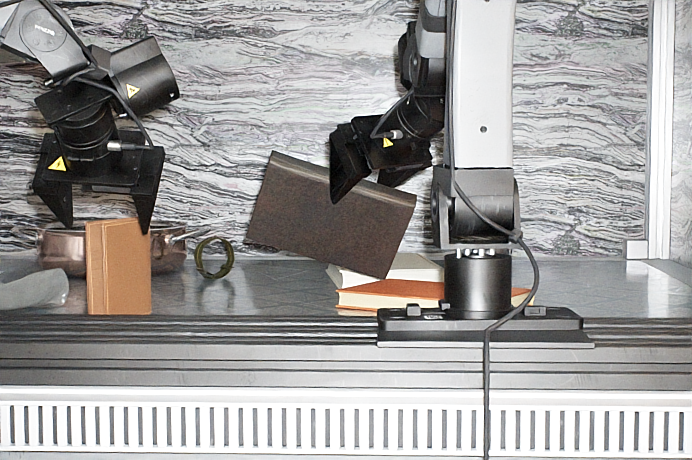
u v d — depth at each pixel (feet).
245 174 6.799
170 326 3.460
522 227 6.749
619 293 5.110
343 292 4.658
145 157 3.958
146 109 3.688
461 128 3.302
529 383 3.136
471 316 3.276
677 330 3.382
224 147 6.790
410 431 3.023
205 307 4.701
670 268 6.131
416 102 4.189
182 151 6.804
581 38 6.637
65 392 3.160
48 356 3.193
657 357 3.114
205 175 6.810
